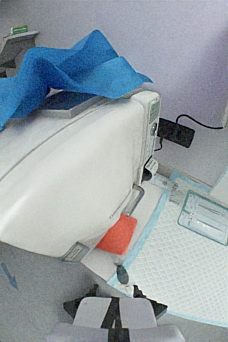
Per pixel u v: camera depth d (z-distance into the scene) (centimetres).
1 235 8.6
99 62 25.3
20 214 10.3
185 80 27.3
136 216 47.9
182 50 20.4
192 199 48.5
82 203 17.0
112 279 32.7
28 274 90.8
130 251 39.1
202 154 40.5
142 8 13.8
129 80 18.9
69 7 17.9
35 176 12.0
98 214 19.9
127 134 21.6
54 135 16.5
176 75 27.9
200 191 49.8
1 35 37.5
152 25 18.0
